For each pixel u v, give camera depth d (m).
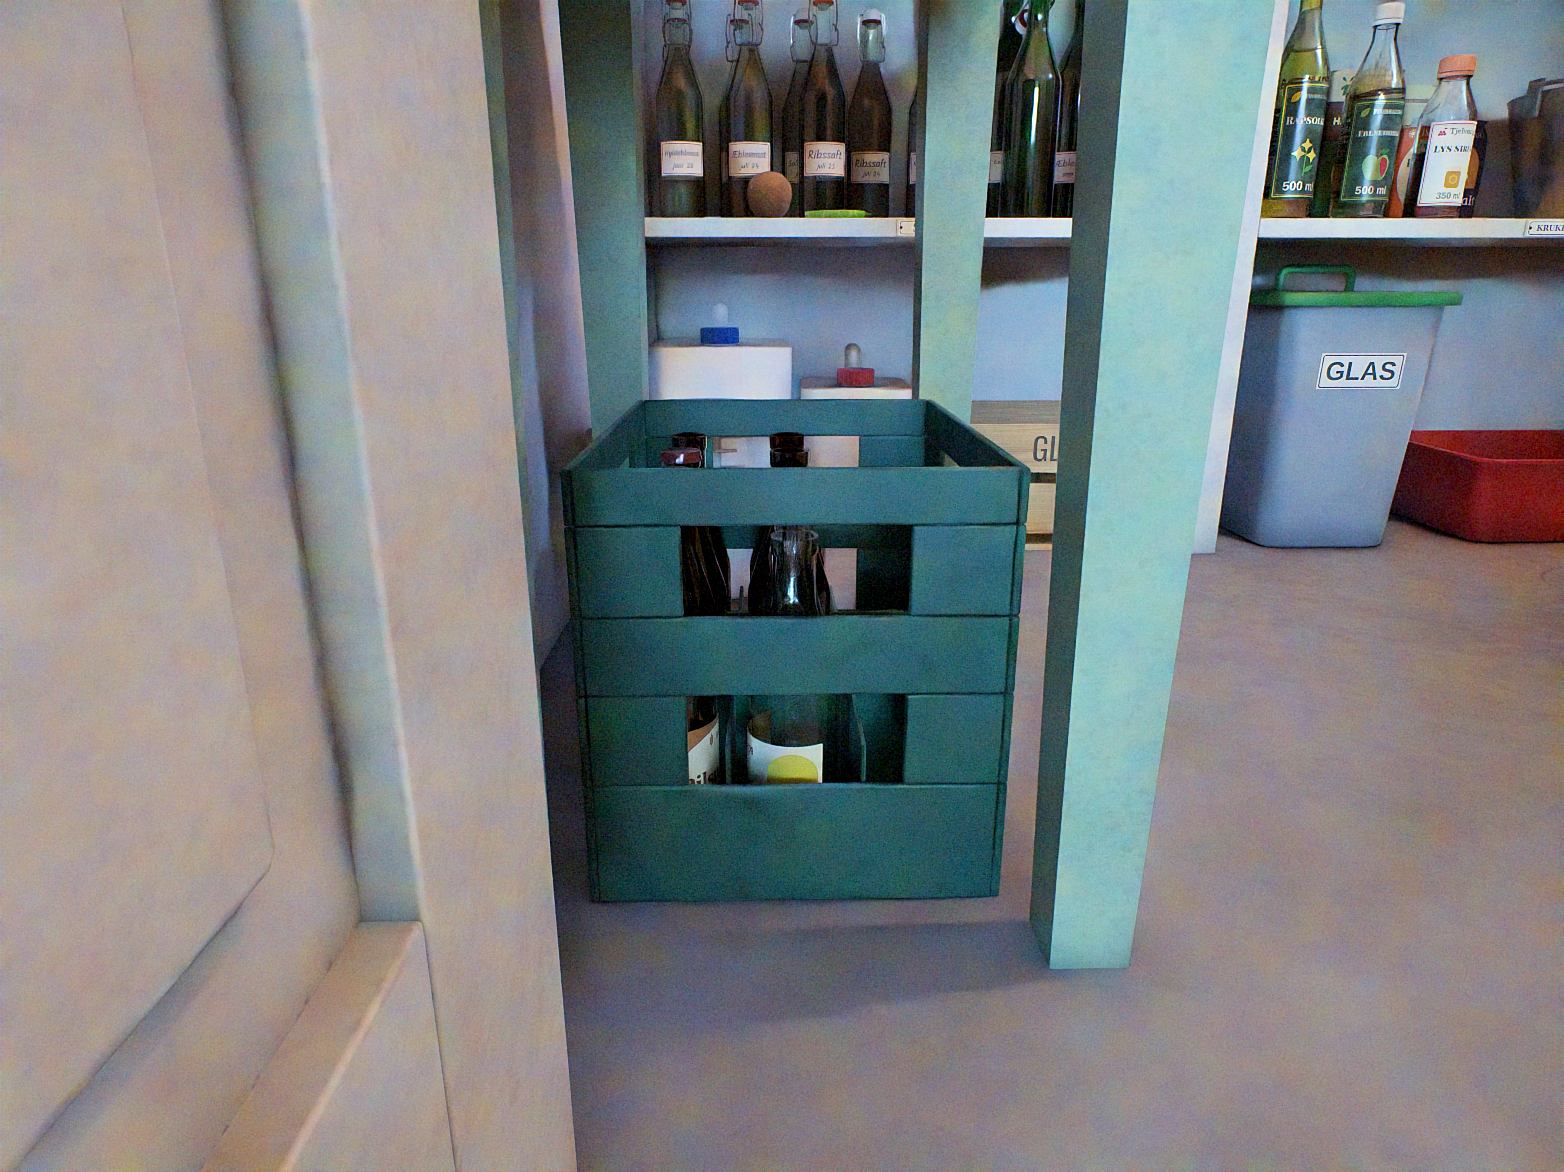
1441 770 0.729
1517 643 0.986
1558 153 1.289
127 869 0.118
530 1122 0.287
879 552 0.835
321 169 0.159
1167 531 0.443
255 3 0.152
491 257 0.253
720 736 0.630
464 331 0.230
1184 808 0.676
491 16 0.410
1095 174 0.418
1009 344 1.538
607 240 0.877
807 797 0.555
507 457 0.267
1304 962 0.522
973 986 0.505
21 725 0.101
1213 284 0.409
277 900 0.167
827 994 0.499
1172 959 0.525
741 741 0.632
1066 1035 0.472
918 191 0.903
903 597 0.847
